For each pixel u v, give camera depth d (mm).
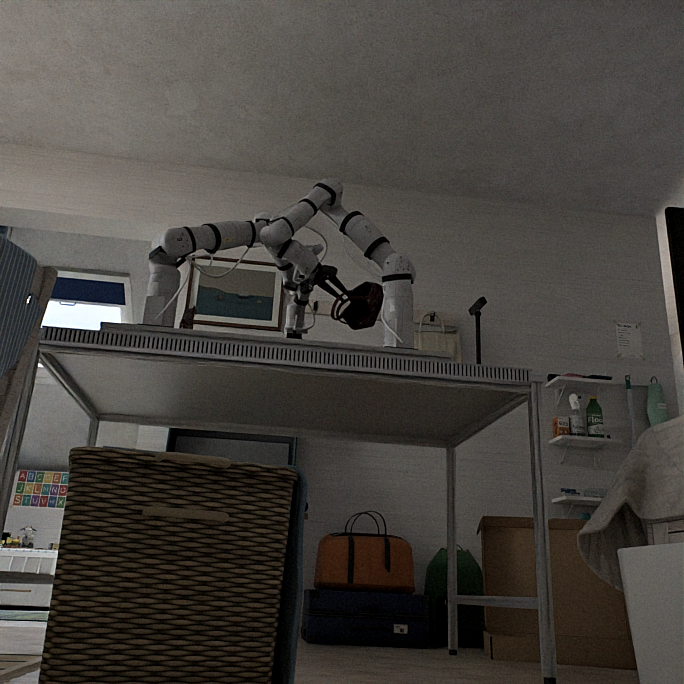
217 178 4082
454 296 4025
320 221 4076
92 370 2252
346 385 2274
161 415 2803
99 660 867
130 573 904
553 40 3063
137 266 4772
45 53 3294
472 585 3281
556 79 3286
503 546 3206
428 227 4155
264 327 3789
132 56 3279
